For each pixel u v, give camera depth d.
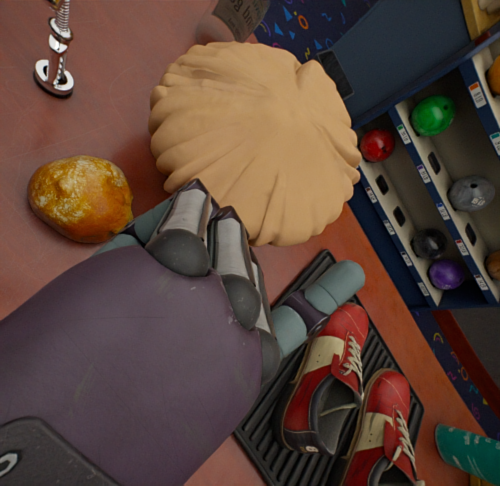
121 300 0.067
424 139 1.983
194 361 0.073
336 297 0.137
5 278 0.332
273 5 2.346
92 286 0.068
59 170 0.335
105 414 0.064
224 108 0.343
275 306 0.521
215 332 0.077
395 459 0.484
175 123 0.344
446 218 1.962
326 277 0.141
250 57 0.380
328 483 0.497
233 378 0.081
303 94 0.373
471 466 0.674
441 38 1.860
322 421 0.479
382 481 0.529
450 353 2.748
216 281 0.081
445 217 1.962
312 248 0.628
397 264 2.374
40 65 0.387
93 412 0.063
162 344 0.069
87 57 0.440
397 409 0.575
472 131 1.927
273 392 0.480
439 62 1.906
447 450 0.699
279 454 0.464
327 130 0.378
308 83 0.392
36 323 0.064
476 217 2.141
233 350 0.080
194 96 0.349
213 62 0.360
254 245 0.380
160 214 0.133
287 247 0.586
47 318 0.064
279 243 0.388
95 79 0.438
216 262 0.101
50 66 0.365
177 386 0.071
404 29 1.928
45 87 0.392
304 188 0.380
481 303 2.123
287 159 0.362
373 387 0.599
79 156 0.358
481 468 0.663
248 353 0.084
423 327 2.588
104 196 0.347
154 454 0.071
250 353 0.085
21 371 0.060
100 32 0.460
